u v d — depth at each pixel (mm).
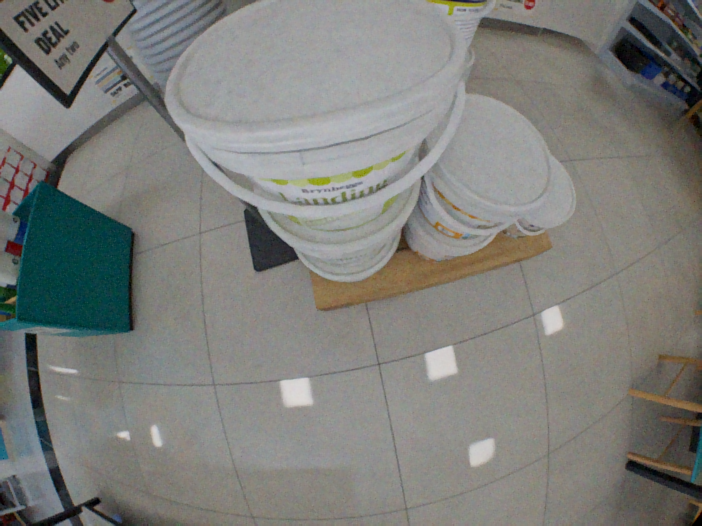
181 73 148
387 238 321
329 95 116
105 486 629
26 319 366
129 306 878
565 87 1012
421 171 199
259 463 682
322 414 721
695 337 445
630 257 700
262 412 738
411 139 140
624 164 826
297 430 712
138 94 1268
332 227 283
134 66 223
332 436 696
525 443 591
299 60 126
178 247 944
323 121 106
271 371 776
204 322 845
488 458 601
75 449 694
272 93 119
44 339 915
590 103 966
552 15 969
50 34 76
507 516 493
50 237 510
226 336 823
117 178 1139
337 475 651
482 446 620
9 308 326
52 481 586
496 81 1040
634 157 829
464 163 315
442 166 315
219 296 866
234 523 596
